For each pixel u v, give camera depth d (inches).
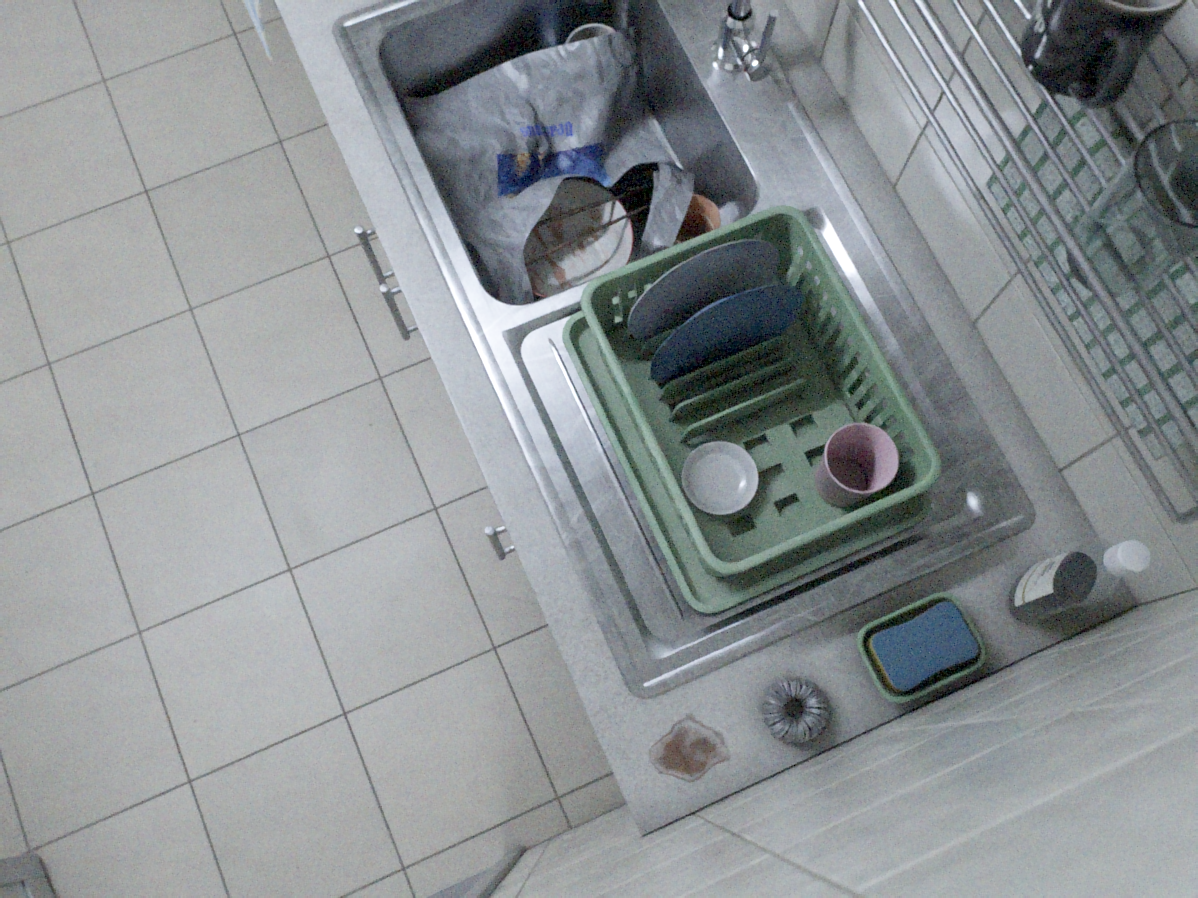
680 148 60.17
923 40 44.71
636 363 49.07
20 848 76.54
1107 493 45.67
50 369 86.29
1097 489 46.27
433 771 78.14
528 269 58.13
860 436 45.26
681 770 44.89
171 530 82.77
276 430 84.98
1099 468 45.46
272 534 82.74
